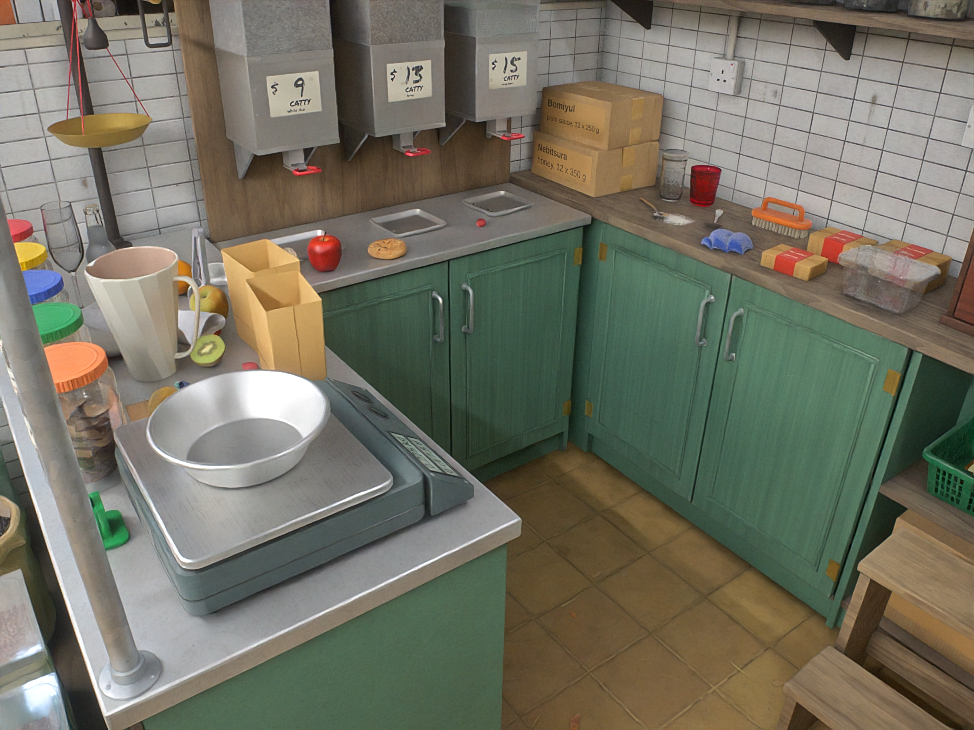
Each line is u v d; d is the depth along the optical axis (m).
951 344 1.447
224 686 0.810
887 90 1.758
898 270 1.675
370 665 0.938
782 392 1.789
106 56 1.640
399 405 2.000
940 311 1.574
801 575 1.895
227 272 1.331
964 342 1.455
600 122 2.131
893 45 1.717
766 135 2.053
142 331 1.197
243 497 0.863
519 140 2.392
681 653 1.825
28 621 1.304
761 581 2.029
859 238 1.798
